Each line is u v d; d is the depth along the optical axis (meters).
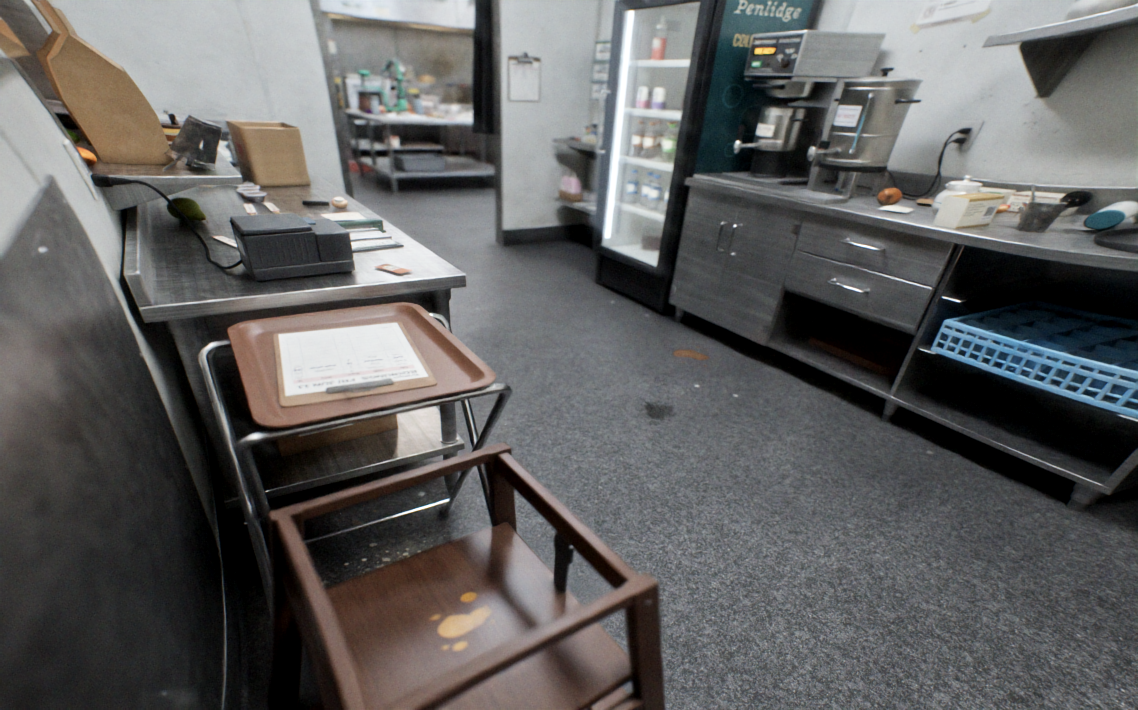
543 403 2.324
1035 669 1.397
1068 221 2.016
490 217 5.451
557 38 3.948
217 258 1.423
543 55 3.961
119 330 0.927
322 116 3.543
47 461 0.490
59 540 0.481
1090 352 1.823
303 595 0.709
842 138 2.313
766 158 2.650
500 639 0.849
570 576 1.521
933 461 2.071
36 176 0.819
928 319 2.037
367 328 1.208
